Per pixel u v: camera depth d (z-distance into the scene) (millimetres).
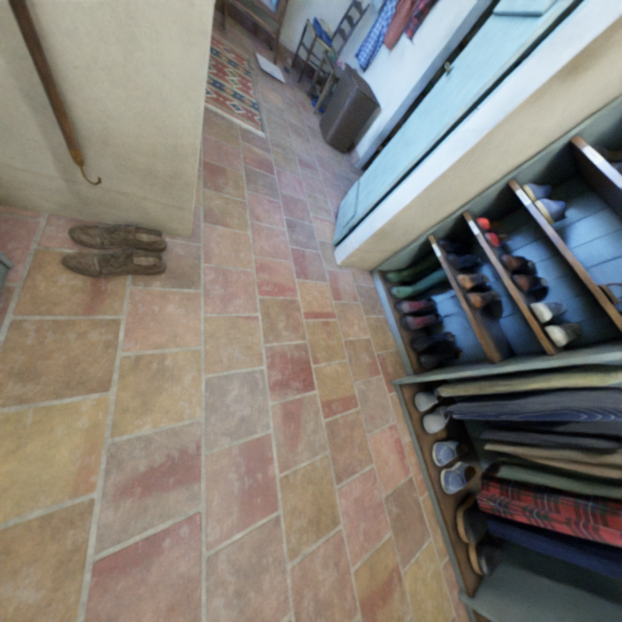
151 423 673
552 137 889
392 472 1067
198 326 867
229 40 2140
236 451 760
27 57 440
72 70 468
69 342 651
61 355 630
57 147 588
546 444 854
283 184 1599
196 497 658
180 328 828
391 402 1262
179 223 914
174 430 695
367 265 1653
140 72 491
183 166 701
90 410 616
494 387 929
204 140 1340
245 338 950
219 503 680
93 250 783
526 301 1013
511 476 949
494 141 850
